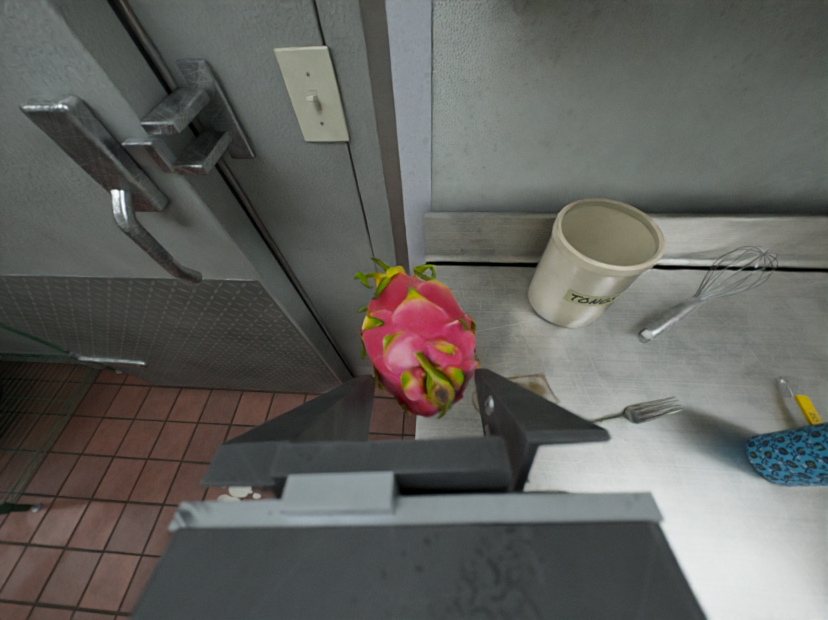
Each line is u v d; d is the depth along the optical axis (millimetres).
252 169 513
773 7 313
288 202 568
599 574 51
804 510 372
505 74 377
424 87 392
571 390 463
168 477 1216
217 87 399
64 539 1120
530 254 596
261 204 576
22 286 712
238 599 53
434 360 154
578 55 357
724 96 383
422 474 63
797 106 387
